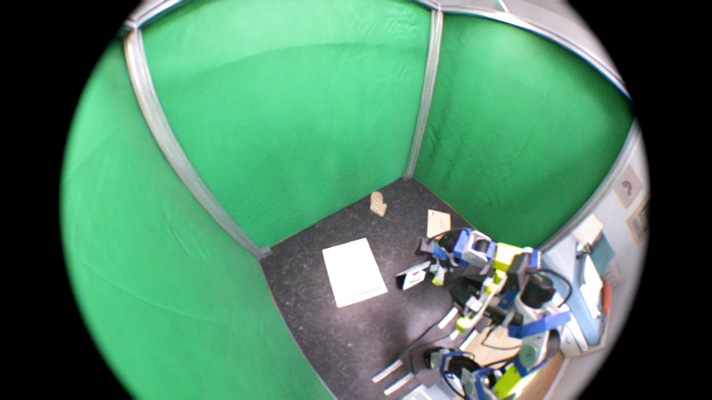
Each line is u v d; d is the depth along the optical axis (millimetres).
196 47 164
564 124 241
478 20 273
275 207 667
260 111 392
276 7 201
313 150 602
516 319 166
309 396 272
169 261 179
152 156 196
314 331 549
